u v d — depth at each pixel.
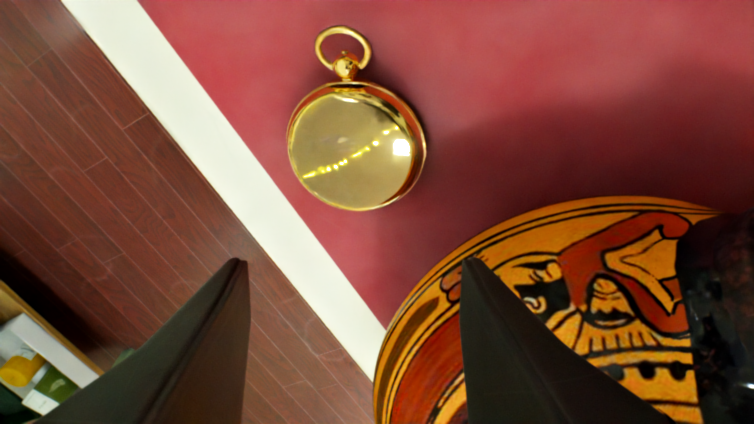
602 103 0.207
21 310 1.309
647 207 0.181
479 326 0.080
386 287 0.273
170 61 0.223
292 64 0.216
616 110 0.208
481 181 0.233
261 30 0.211
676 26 0.189
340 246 0.263
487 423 0.076
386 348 0.209
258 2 0.205
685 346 0.156
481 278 0.083
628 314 0.161
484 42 0.201
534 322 0.071
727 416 0.153
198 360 0.065
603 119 0.211
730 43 0.189
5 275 1.431
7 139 1.189
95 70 1.067
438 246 0.255
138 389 0.056
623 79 0.201
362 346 0.299
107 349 1.540
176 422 0.059
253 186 0.251
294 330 1.388
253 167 0.245
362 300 0.280
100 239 1.312
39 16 1.023
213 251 1.281
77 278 1.398
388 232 0.254
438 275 0.197
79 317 1.481
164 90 0.231
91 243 1.324
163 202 1.223
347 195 0.221
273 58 0.216
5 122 1.165
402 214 0.248
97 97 1.100
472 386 0.084
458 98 0.214
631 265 0.167
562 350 0.064
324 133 0.208
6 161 1.223
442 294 0.191
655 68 0.198
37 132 1.168
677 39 0.191
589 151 0.218
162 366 0.060
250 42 0.214
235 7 0.207
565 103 0.209
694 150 0.212
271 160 0.242
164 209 1.233
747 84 0.196
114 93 1.089
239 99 0.228
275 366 1.476
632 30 0.192
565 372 0.060
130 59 0.225
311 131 0.209
